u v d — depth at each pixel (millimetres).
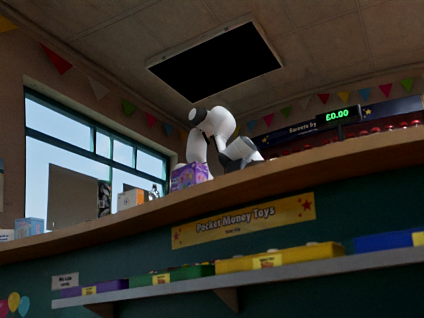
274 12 1964
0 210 1558
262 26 2068
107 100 2235
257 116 3120
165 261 933
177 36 2039
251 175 690
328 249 639
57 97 1964
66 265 1096
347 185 778
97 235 928
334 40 2316
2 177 1586
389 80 2741
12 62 1733
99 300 826
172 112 2919
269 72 2524
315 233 790
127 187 2497
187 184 785
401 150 636
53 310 1095
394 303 722
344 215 773
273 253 673
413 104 2485
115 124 2316
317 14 2029
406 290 717
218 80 2503
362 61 2627
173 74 2321
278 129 2829
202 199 767
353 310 747
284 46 2308
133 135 2515
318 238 787
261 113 3110
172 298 912
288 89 2927
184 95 2610
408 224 728
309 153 653
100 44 2038
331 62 2596
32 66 1816
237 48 2172
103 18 1868
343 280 760
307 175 722
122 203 962
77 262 1078
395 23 2186
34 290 1139
